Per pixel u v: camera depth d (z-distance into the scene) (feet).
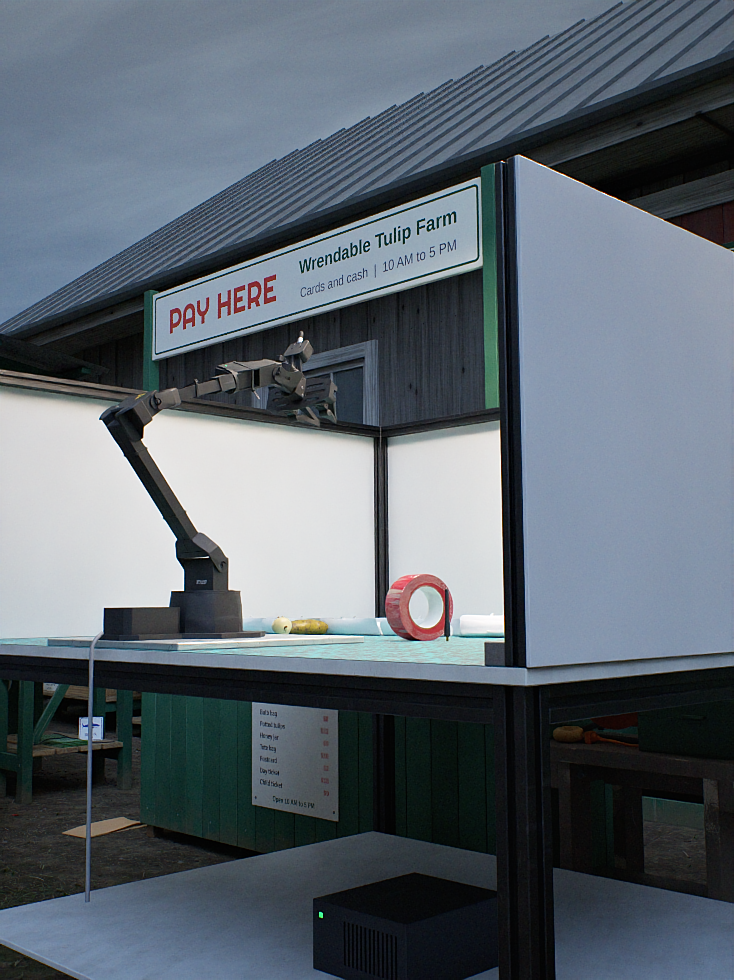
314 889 7.990
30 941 6.806
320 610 9.819
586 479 4.239
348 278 11.410
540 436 4.051
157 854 12.549
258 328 12.438
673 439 4.724
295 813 11.514
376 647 5.764
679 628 4.639
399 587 6.674
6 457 7.830
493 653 4.032
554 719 4.066
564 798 9.097
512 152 17.784
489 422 9.581
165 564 8.704
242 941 6.773
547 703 4.044
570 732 9.321
